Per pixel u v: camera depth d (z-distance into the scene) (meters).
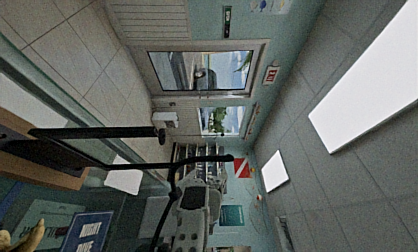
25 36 0.973
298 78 2.145
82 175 0.295
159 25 1.798
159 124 2.840
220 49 2.109
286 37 1.944
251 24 1.808
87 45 1.440
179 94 2.794
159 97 2.797
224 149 4.472
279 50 2.078
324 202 1.716
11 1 0.900
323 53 1.686
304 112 2.014
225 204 3.571
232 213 3.458
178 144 4.282
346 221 1.453
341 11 1.467
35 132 0.173
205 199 0.142
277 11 1.713
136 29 1.833
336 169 1.536
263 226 3.315
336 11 1.524
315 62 1.808
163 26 1.807
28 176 0.213
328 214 1.668
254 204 3.514
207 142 4.299
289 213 2.498
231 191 3.745
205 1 1.623
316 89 1.790
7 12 0.882
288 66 2.288
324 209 1.719
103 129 0.175
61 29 1.206
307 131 1.960
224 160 0.091
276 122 2.868
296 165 2.233
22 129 0.207
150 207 0.604
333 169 1.572
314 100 1.824
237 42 1.959
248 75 2.477
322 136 1.665
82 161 0.245
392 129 1.072
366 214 1.266
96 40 1.552
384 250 1.144
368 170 1.236
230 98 2.797
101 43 1.618
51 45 1.127
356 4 1.320
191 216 0.124
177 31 1.851
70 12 1.287
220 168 3.836
